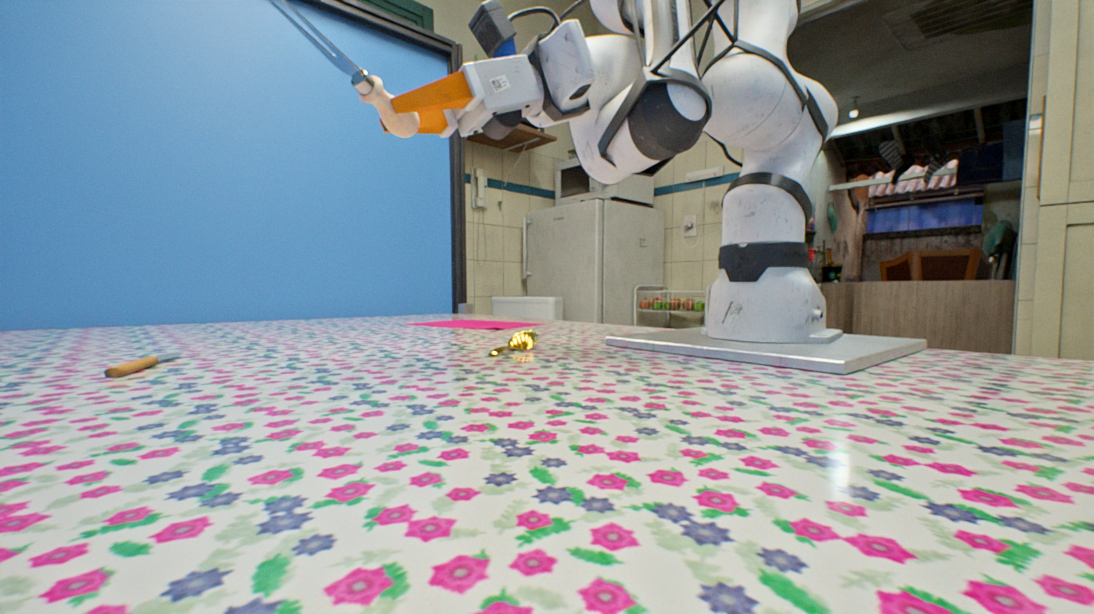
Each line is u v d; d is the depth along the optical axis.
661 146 0.554
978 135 5.208
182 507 0.206
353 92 1.451
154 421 0.337
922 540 0.180
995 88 4.451
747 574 0.157
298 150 1.359
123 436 0.304
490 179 2.640
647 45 0.575
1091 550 0.175
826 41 3.857
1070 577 0.159
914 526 0.190
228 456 0.266
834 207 6.131
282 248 1.341
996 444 0.290
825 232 5.970
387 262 1.535
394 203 1.543
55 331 1.008
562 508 0.200
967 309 2.307
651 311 2.752
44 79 1.045
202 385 0.457
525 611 0.138
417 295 1.607
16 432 0.314
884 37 3.822
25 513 0.203
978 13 2.617
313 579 0.154
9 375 0.514
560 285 2.603
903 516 0.198
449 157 1.663
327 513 0.198
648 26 0.579
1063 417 0.351
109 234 1.119
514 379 0.475
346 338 0.863
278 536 0.181
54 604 0.145
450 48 1.611
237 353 0.673
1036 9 1.755
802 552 0.170
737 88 0.622
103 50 1.103
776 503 0.207
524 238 2.721
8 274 1.023
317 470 0.243
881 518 0.196
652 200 2.786
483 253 2.626
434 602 0.142
